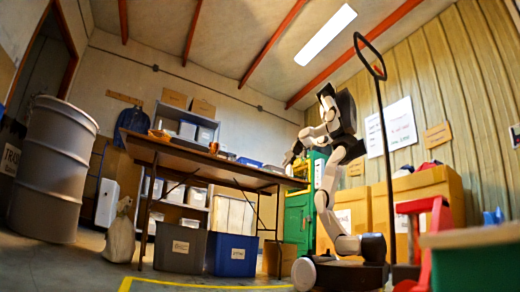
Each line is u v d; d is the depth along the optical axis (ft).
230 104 14.287
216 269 5.241
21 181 3.305
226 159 5.429
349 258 8.178
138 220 10.085
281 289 4.622
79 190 4.622
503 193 4.609
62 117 4.088
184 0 9.419
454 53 6.946
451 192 4.980
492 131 5.244
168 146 4.859
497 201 4.797
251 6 9.487
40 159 3.613
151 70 12.014
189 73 13.249
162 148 4.838
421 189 5.907
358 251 4.313
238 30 10.923
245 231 11.073
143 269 4.278
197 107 11.655
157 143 4.757
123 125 10.432
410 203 2.349
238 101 14.648
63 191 4.026
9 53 4.174
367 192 8.063
